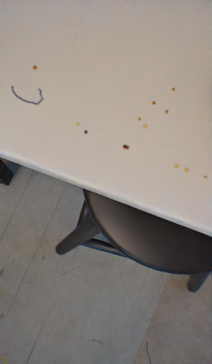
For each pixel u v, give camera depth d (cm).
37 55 39.4
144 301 109.5
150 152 38.7
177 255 66.6
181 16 40.5
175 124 39.1
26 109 38.7
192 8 40.6
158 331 108.7
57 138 38.5
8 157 38.7
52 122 38.6
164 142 38.8
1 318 107.5
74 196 112.2
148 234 66.9
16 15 39.8
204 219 38.1
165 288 110.1
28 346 106.9
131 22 40.2
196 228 38.8
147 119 39.0
